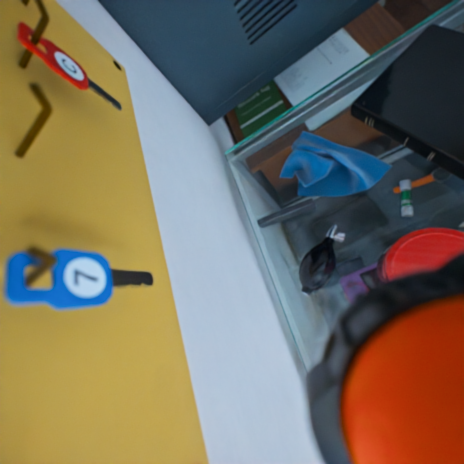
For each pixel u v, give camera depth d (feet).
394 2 4.268
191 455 0.404
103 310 0.377
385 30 1.931
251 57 1.395
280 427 0.810
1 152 0.344
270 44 1.358
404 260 0.815
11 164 0.349
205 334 0.667
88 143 0.510
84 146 0.496
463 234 0.753
